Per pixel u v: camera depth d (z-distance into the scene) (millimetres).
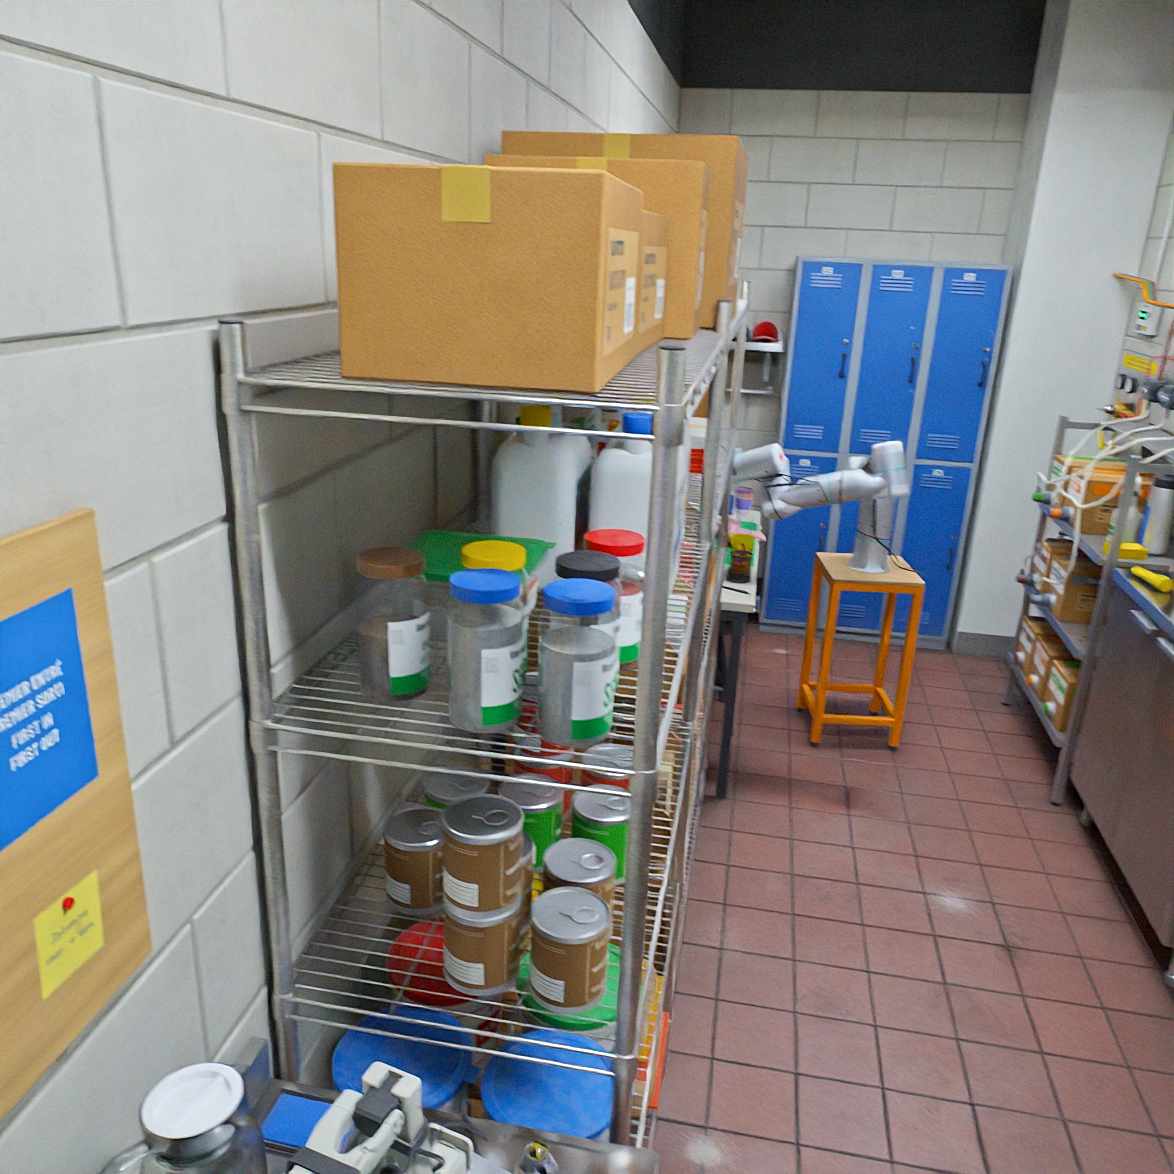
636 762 1020
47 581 747
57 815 785
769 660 4663
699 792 3409
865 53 4461
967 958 2731
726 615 3256
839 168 4633
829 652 3718
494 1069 1360
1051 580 3765
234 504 1008
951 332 4384
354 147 1231
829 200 4685
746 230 4798
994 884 3061
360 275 941
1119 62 3923
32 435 738
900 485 3211
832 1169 2085
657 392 894
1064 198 4112
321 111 1137
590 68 2592
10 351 710
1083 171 4067
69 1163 868
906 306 4383
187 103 884
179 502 933
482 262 919
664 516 926
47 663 756
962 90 4438
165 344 889
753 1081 2297
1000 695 4392
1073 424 3876
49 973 793
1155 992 2633
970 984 2634
